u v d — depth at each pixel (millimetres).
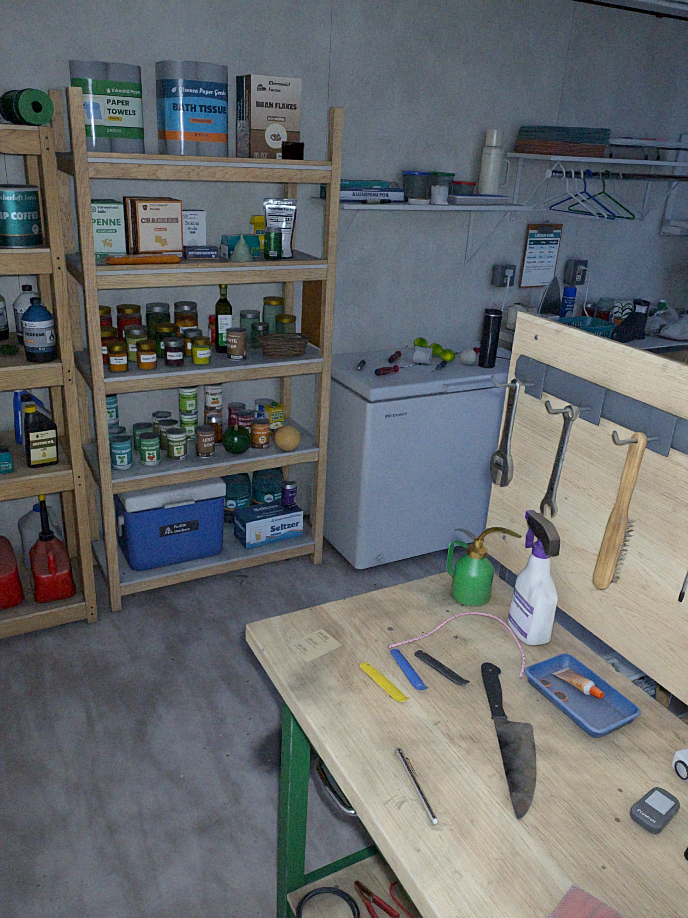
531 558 1333
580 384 1262
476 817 1005
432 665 1283
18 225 2197
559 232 3748
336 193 2661
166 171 2365
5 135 2088
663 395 1130
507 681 1264
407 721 1165
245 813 2056
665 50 3651
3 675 2513
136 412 3067
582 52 3431
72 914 1769
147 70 2615
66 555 2777
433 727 1156
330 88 2943
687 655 1159
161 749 2251
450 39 3103
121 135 2493
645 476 1181
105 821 2009
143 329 2676
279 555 3156
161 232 2626
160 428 2899
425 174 3139
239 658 2658
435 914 880
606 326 3363
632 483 1125
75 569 2973
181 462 2838
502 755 1104
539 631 1341
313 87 2910
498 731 1149
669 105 3794
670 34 3629
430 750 1112
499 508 1520
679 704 2557
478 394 3129
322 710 1177
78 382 2848
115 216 2544
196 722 2361
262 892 1845
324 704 1190
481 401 3152
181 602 2953
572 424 1306
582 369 1267
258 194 2966
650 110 3748
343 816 2064
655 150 3863
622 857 960
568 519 1348
